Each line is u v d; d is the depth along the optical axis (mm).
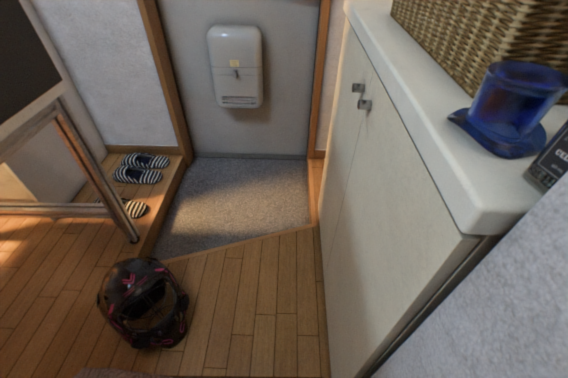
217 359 928
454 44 376
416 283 329
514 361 212
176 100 1527
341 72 849
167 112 1516
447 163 256
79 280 1118
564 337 176
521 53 291
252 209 1529
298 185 1669
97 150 1612
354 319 607
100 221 1334
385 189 444
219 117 1667
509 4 279
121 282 854
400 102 368
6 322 1002
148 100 1470
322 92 1414
